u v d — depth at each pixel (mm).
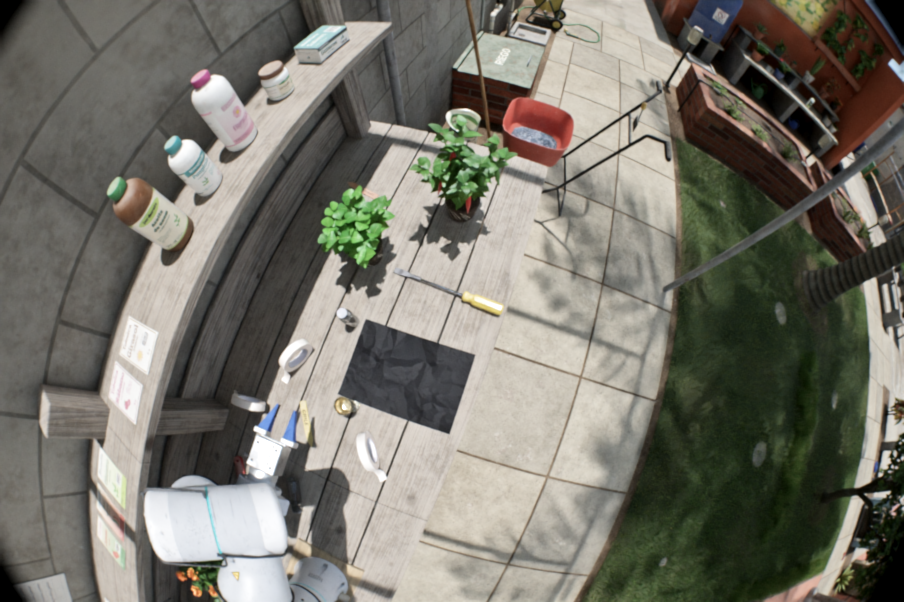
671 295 1708
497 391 1570
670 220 1863
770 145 1748
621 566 1233
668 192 1933
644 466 1424
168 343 369
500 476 1445
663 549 1234
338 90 774
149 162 374
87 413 275
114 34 166
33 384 190
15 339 155
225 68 433
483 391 1571
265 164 462
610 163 1988
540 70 2309
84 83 167
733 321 1652
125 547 249
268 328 797
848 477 1060
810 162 2298
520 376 1590
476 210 892
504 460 1469
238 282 743
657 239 1818
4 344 130
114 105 246
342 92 779
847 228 1493
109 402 335
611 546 1292
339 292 825
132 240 395
